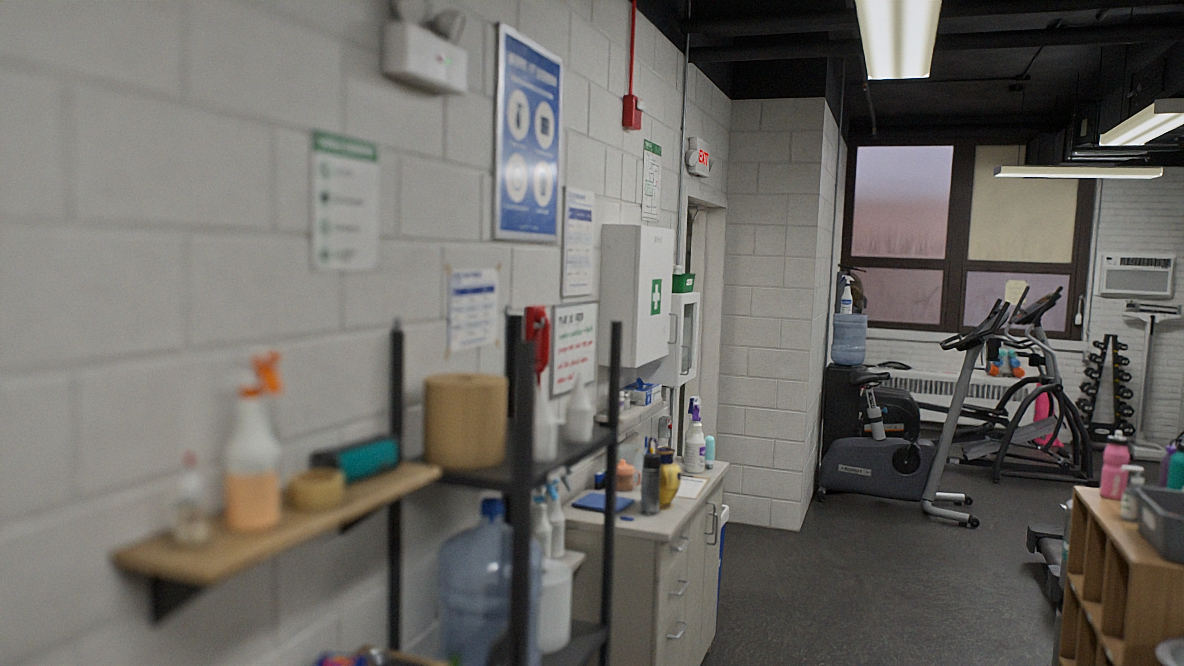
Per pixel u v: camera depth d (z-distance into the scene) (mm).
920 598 4473
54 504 1165
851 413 6395
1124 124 4794
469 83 2188
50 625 1171
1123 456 2779
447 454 1921
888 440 6084
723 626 4051
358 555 1856
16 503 1114
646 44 3616
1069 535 2972
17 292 1097
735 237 5482
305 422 1657
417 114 1966
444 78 1936
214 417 1433
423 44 1844
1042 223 8615
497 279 2410
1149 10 3894
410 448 2029
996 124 8451
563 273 2858
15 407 1104
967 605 4402
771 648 3840
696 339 4016
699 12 4377
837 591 4528
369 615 1912
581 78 2940
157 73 1279
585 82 2970
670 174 4128
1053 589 4277
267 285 1533
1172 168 8100
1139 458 7903
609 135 3241
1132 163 8206
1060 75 6553
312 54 1608
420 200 2000
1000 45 3777
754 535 5393
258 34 1472
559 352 2865
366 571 1889
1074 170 6824
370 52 1786
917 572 4847
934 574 4825
